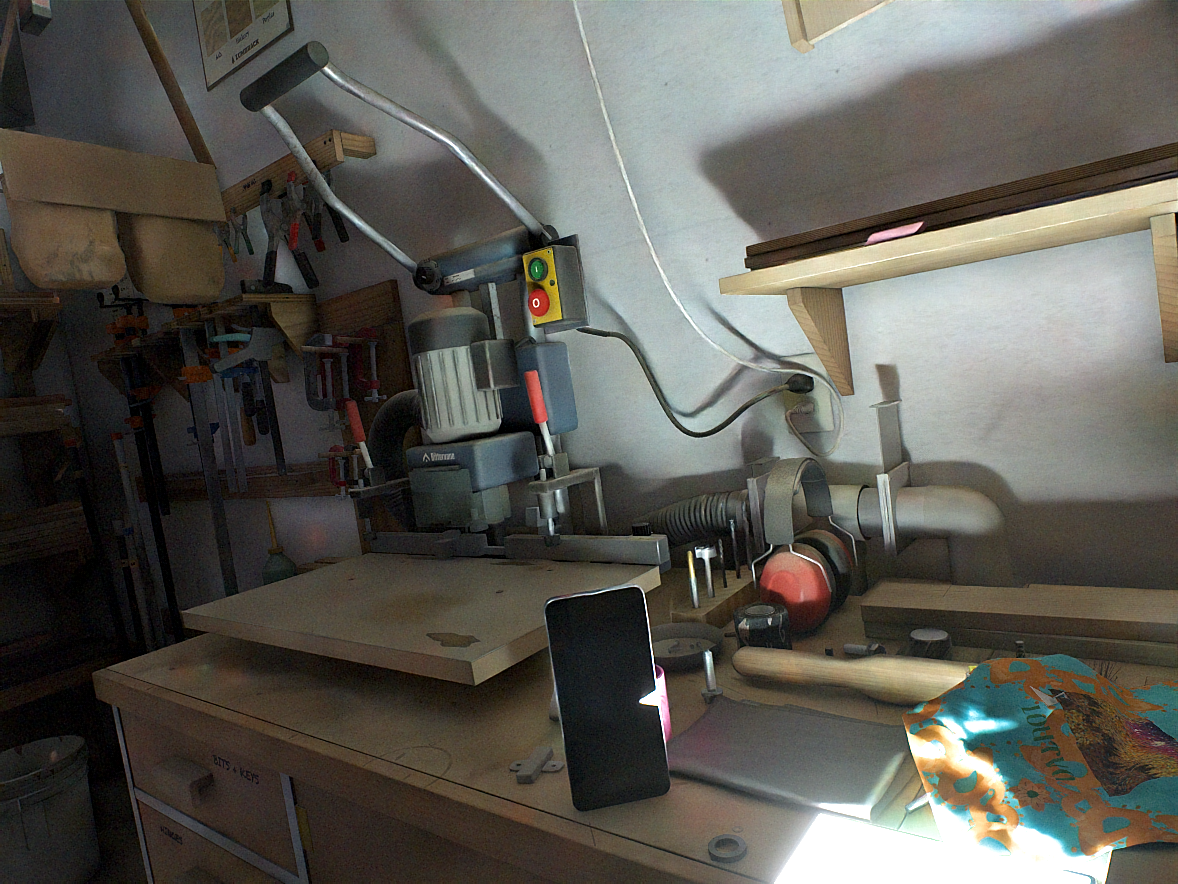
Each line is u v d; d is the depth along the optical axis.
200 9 1.936
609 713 0.570
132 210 1.209
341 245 1.731
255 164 1.895
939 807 0.474
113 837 2.378
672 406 1.255
